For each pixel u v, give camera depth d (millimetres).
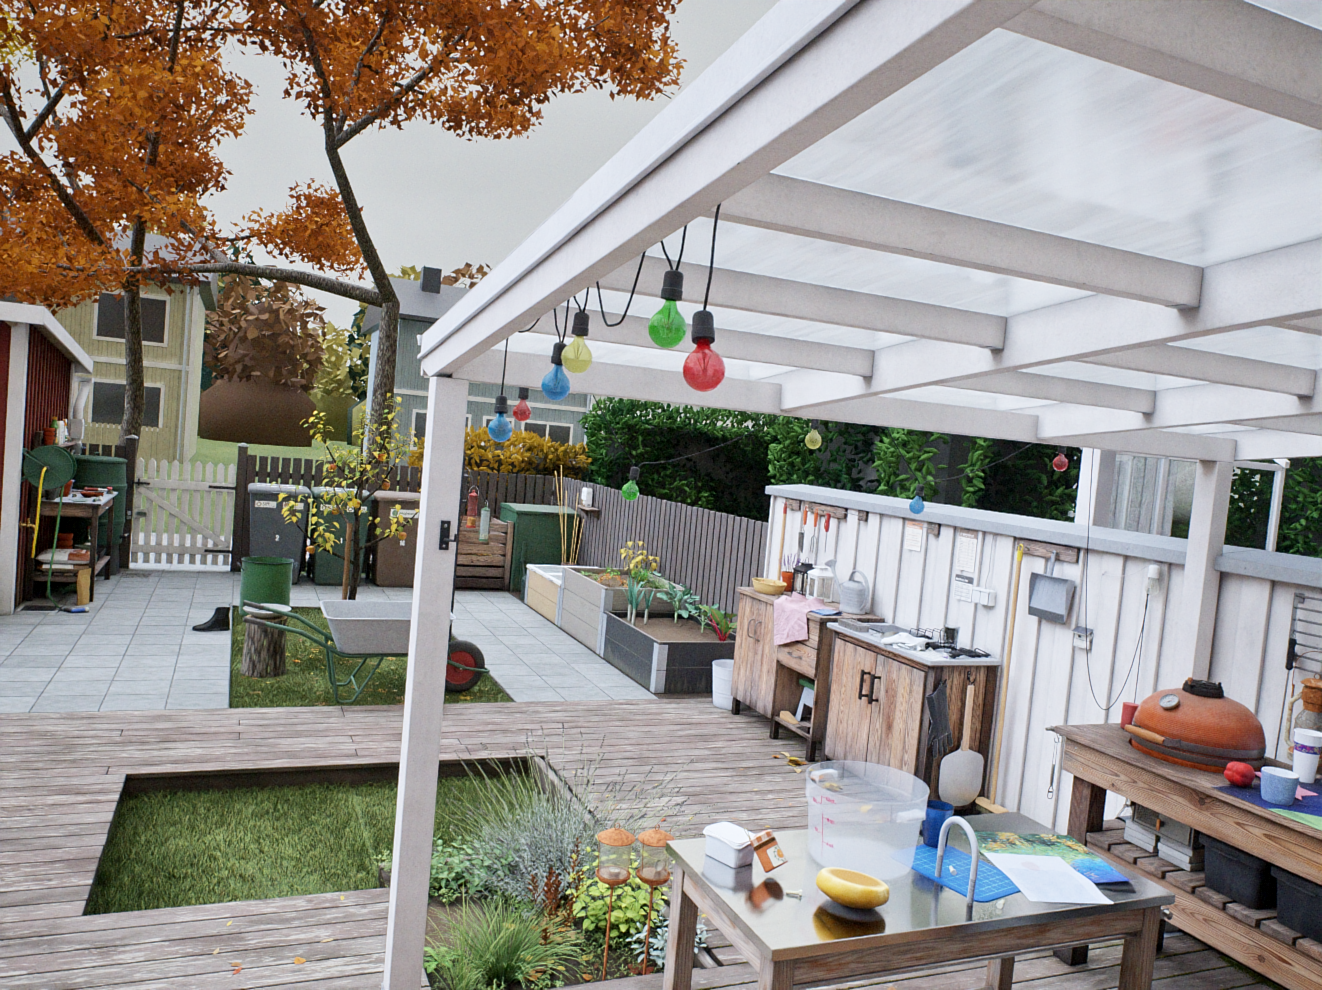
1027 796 5020
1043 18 868
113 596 9068
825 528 6689
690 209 1279
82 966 3203
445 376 2849
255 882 4162
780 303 2045
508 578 11332
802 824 4999
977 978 3637
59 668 6600
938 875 2489
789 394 3164
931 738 5024
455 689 6933
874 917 2245
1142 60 936
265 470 11040
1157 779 3453
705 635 8000
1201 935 3309
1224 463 4044
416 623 2815
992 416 3559
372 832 4767
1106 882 2559
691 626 8325
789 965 2102
